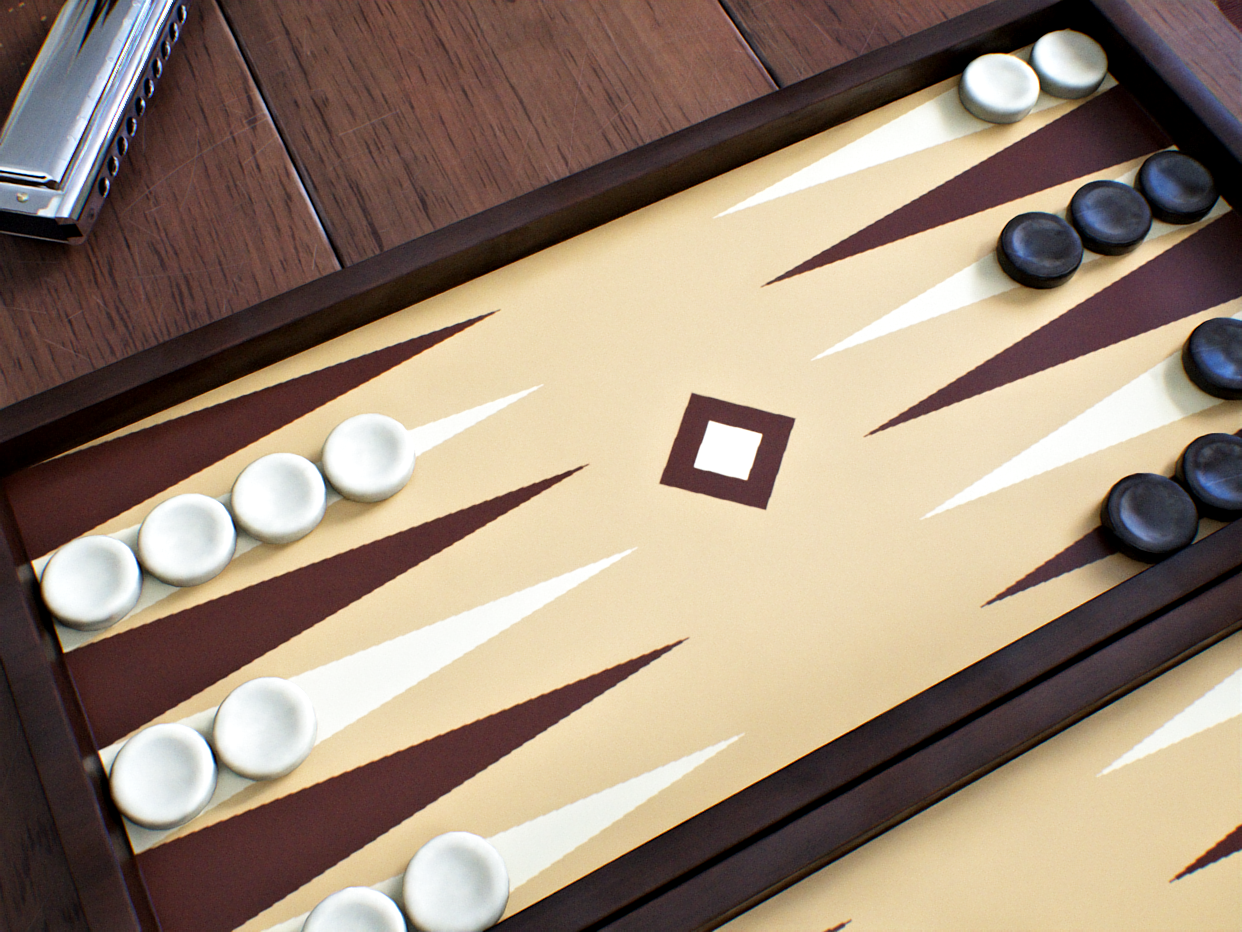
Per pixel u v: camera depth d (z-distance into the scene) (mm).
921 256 469
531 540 417
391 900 361
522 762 385
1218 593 393
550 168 495
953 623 407
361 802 379
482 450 431
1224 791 384
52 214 455
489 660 399
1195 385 447
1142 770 387
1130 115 500
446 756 386
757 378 445
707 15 532
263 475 418
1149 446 436
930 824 379
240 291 468
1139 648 385
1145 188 475
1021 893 371
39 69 477
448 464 429
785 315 457
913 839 377
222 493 423
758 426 437
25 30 523
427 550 415
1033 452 434
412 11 530
